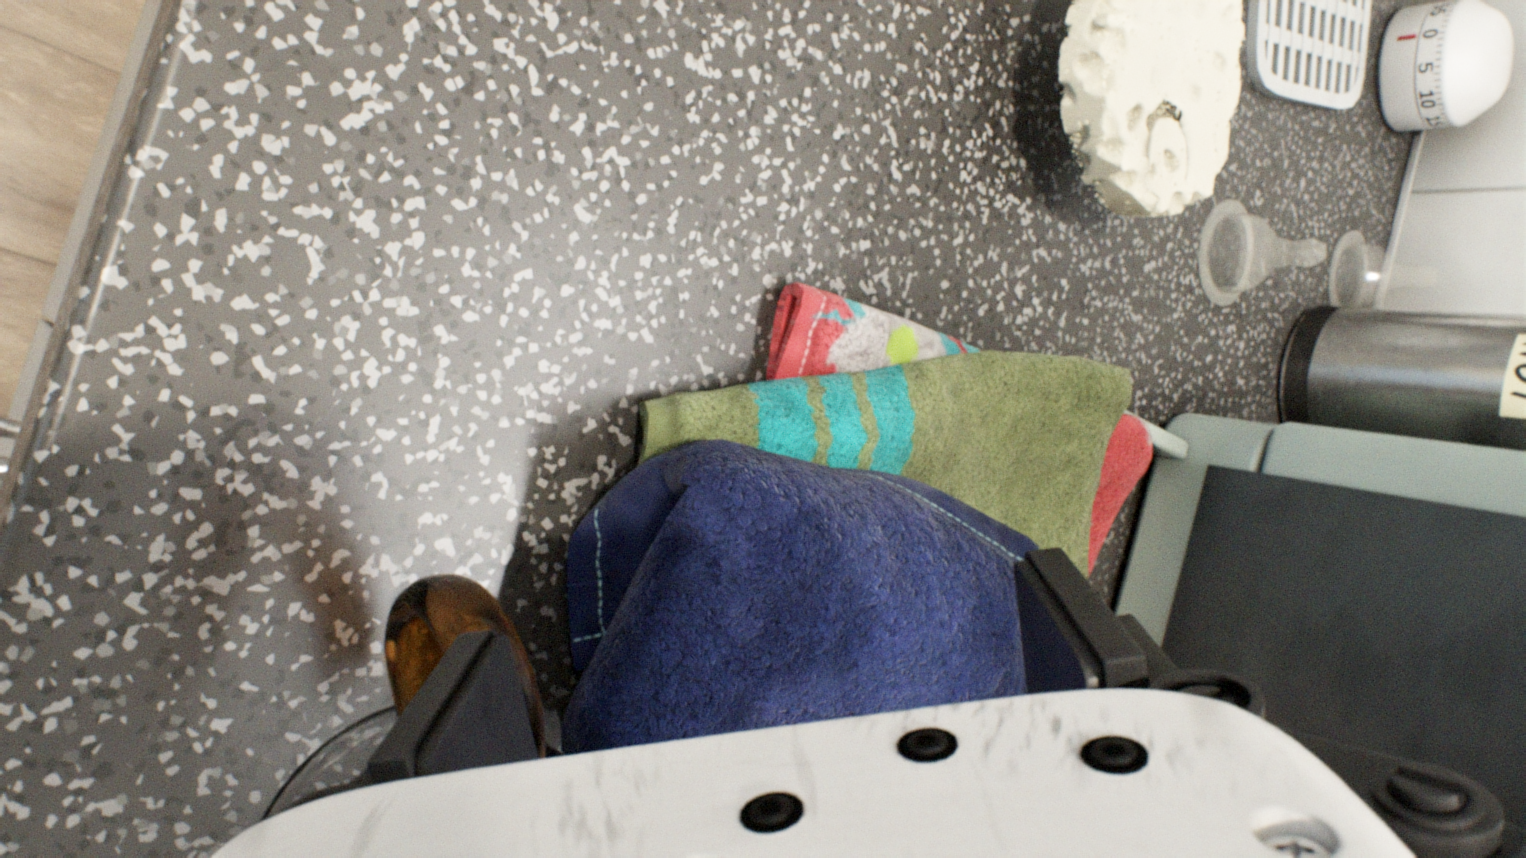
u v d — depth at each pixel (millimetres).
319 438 224
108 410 198
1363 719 357
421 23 226
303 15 210
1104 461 370
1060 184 382
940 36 331
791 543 241
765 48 287
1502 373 444
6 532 191
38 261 917
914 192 333
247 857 84
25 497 191
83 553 198
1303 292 528
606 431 271
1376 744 352
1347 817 68
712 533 236
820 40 299
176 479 207
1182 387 460
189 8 198
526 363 254
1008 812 73
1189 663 408
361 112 220
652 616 240
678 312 280
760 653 243
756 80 287
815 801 78
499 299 247
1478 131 571
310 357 221
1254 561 399
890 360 312
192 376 206
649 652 238
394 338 232
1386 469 373
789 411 280
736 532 237
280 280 215
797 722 249
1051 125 374
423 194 231
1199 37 346
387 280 229
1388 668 355
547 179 250
